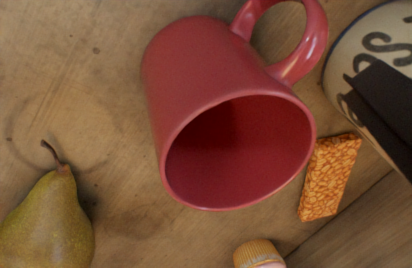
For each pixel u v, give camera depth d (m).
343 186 0.341
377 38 0.214
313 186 0.330
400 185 0.353
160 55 0.189
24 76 0.211
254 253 0.381
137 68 0.225
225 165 0.208
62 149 0.254
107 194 0.295
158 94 0.169
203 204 0.179
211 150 0.220
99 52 0.212
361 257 0.360
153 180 0.296
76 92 0.226
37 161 0.256
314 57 0.147
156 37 0.207
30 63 0.207
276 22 0.226
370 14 0.229
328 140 0.303
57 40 0.202
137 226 0.333
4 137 0.236
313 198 0.343
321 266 0.394
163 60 0.182
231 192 0.191
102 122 0.246
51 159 0.257
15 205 0.279
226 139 0.225
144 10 0.202
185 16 0.210
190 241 0.370
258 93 0.136
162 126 0.152
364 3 0.231
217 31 0.188
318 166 0.311
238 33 0.197
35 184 0.270
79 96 0.229
